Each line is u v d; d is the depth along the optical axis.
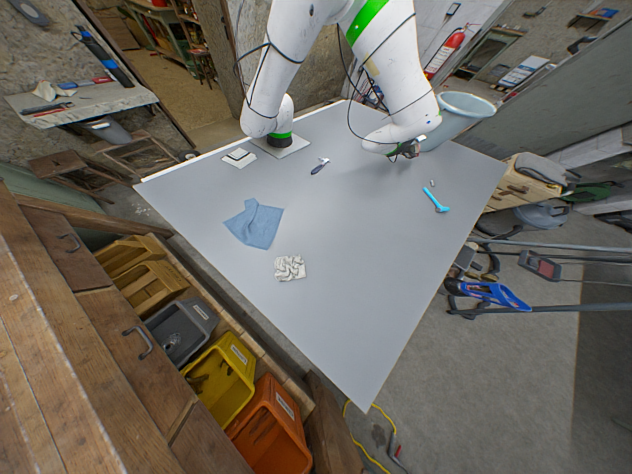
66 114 0.798
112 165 1.374
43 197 0.917
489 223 1.386
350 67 2.340
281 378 0.737
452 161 0.860
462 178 0.794
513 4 2.828
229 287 1.105
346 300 0.472
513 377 0.969
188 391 0.398
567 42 2.796
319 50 1.796
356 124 0.979
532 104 1.569
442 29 1.604
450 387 0.924
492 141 1.943
